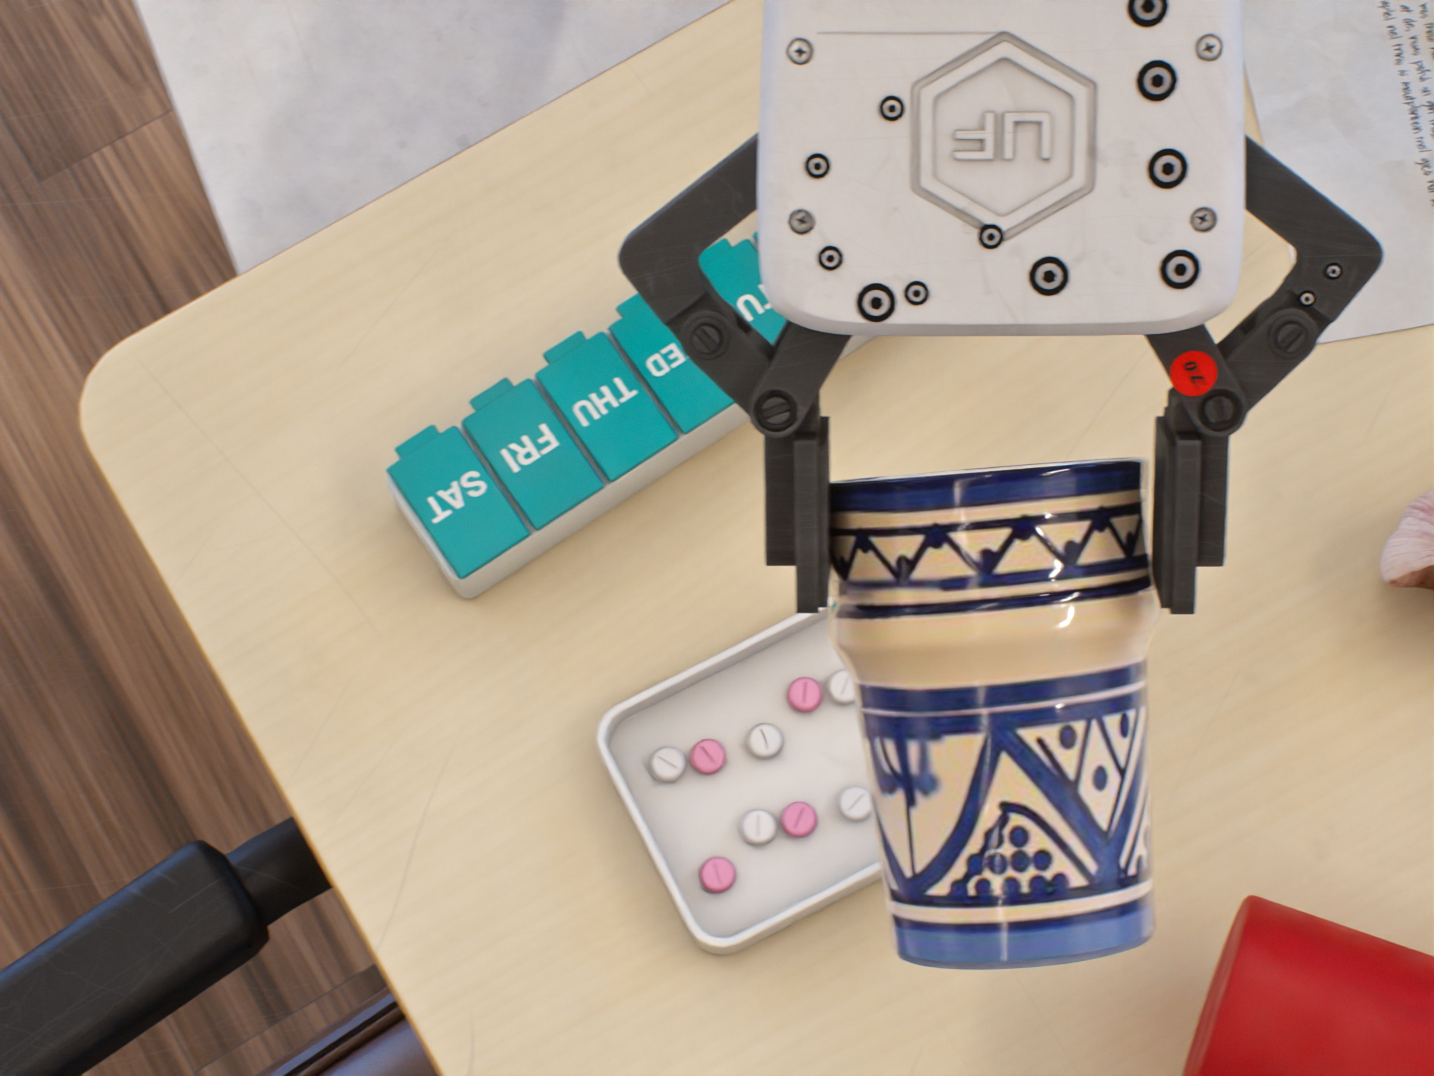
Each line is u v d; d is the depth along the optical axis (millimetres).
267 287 1006
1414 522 936
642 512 977
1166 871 934
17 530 1765
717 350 610
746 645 945
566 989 929
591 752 952
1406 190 1001
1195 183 578
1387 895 929
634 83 1025
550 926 935
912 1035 921
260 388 995
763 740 942
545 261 1005
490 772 951
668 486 979
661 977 929
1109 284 583
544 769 951
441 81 1160
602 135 1019
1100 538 623
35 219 1827
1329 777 941
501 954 933
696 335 609
